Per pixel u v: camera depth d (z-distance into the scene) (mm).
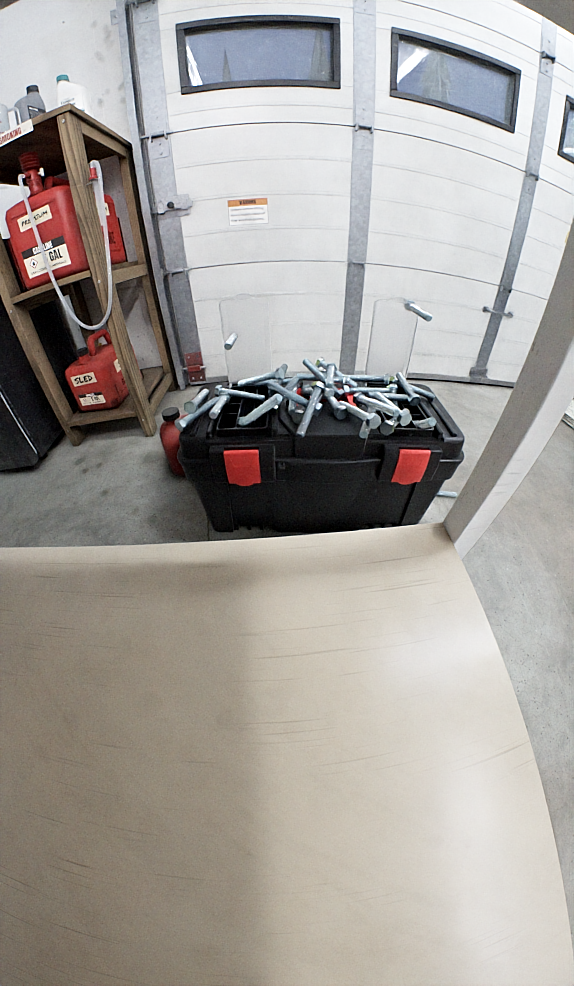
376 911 115
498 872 117
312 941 99
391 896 124
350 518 674
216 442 508
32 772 194
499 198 668
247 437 515
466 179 642
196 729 254
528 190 609
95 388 915
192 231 828
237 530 733
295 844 171
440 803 183
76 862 136
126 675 291
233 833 179
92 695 270
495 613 535
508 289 939
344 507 638
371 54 339
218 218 801
